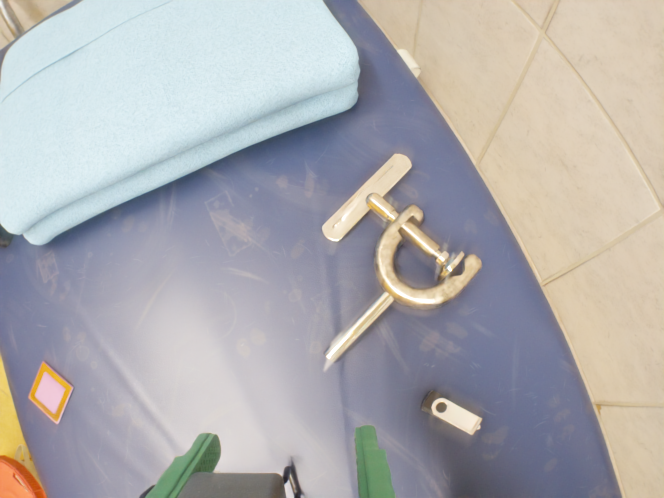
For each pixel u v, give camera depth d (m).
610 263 0.411
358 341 0.386
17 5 0.594
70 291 0.414
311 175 0.431
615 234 0.386
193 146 0.387
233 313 0.402
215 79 0.371
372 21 0.489
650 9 0.213
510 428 0.356
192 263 0.416
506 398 0.363
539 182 0.497
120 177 0.376
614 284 0.415
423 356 0.379
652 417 0.391
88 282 0.416
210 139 0.390
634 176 0.324
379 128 0.441
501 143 0.546
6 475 0.875
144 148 0.365
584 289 0.483
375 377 0.376
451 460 0.352
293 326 0.394
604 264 0.423
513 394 0.364
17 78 0.401
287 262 0.410
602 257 0.423
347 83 0.392
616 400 0.472
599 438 0.344
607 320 0.450
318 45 0.374
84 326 0.403
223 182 0.437
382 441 0.360
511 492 0.338
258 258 0.413
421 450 0.356
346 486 0.351
